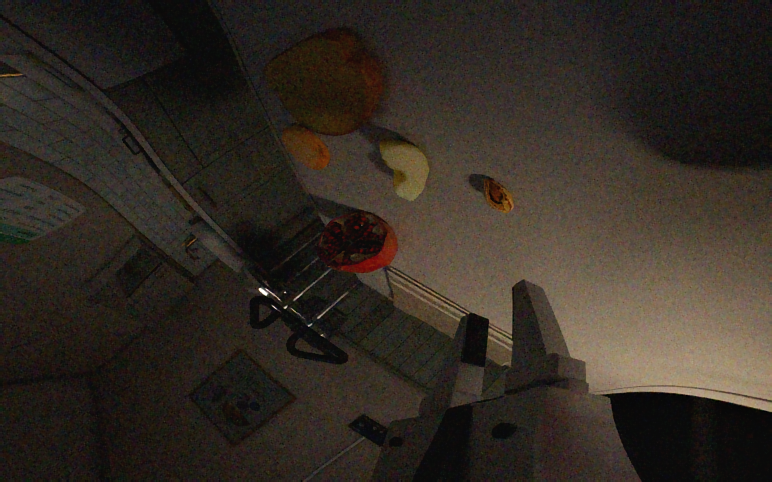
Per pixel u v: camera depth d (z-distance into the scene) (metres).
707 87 0.091
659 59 0.093
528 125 0.176
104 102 0.782
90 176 1.233
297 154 0.393
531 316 0.111
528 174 0.211
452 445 0.073
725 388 0.228
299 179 0.521
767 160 0.098
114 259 1.563
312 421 1.523
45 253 1.251
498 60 0.146
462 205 0.294
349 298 2.025
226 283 2.217
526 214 0.247
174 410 1.559
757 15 0.078
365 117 0.235
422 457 0.082
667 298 0.192
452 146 0.236
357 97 0.217
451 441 0.075
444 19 0.137
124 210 1.511
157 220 1.770
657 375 0.284
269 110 0.375
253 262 1.904
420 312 0.696
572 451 0.054
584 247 0.230
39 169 1.089
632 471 0.058
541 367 0.085
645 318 0.230
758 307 0.146
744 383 0.208
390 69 0.201
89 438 1.471
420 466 0.072
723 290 0.151
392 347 1.787
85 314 1.549
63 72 0.702
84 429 1.490
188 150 1.201
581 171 0.177
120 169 1.357
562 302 0.314
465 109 0.197
